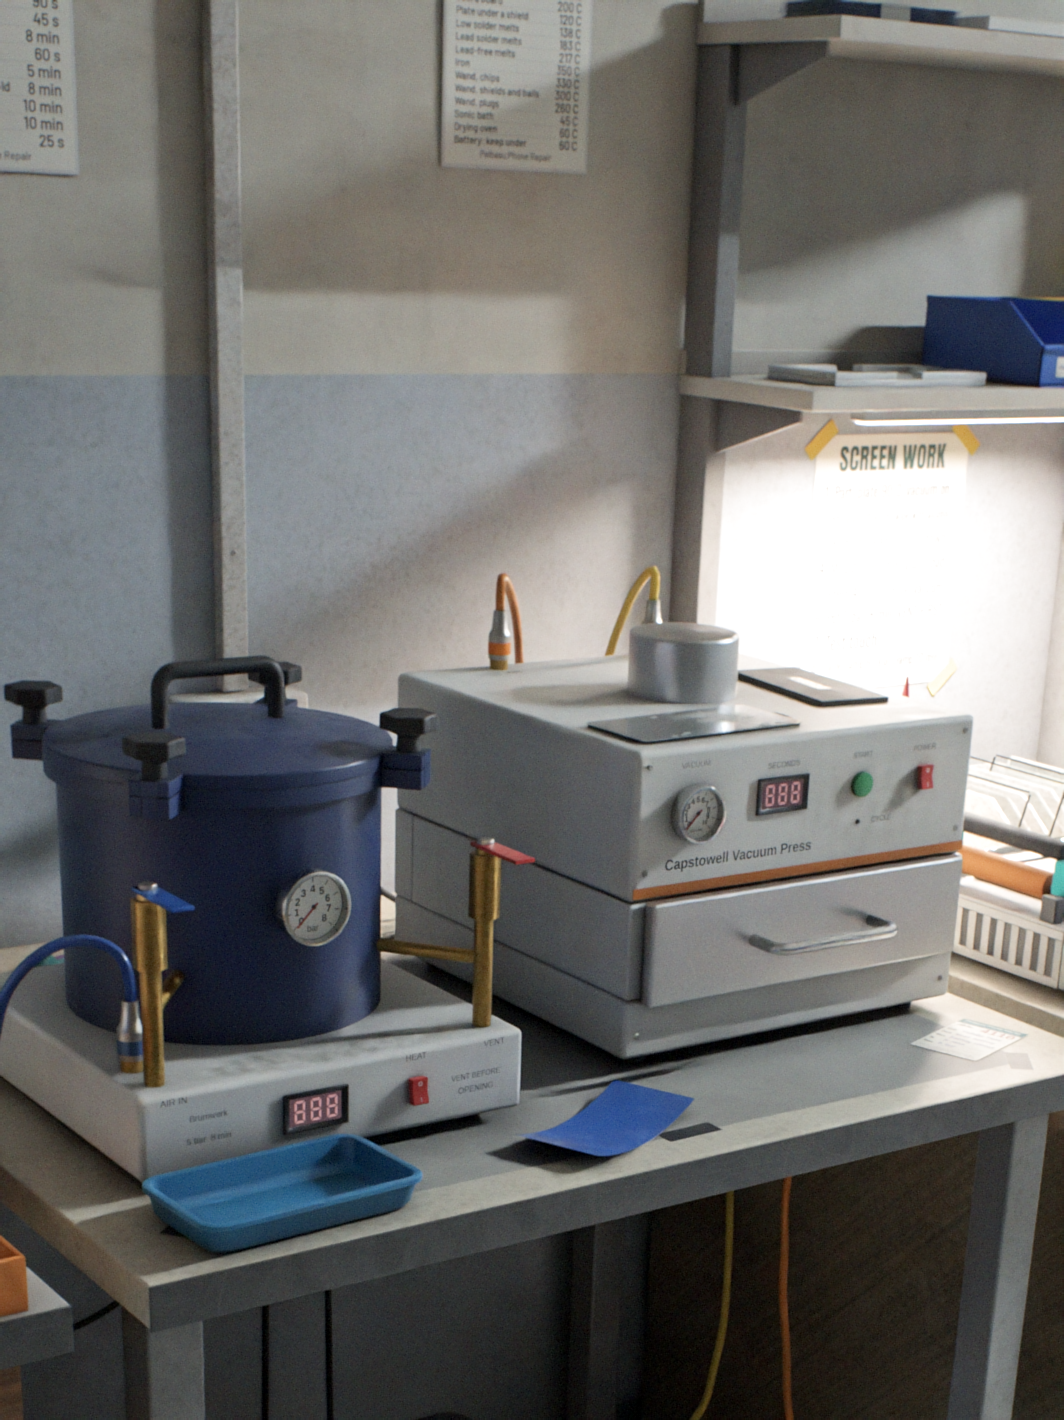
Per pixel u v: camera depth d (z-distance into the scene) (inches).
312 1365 94.86
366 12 76.92
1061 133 95.41
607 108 83.19
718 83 83.59
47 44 71.38
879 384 86.16
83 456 76.54
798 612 96.05
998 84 92.74
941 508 98.50
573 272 84.65
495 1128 66.74
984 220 94.66
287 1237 58.98
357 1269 59.59
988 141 93.41
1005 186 94.68
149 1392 59.63
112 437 76.88
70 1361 88.15
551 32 80.81
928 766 73.81
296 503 81.48
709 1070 71.96
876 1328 90.68
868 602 97.96
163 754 59.39
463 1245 61.33
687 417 88.60
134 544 78.58
